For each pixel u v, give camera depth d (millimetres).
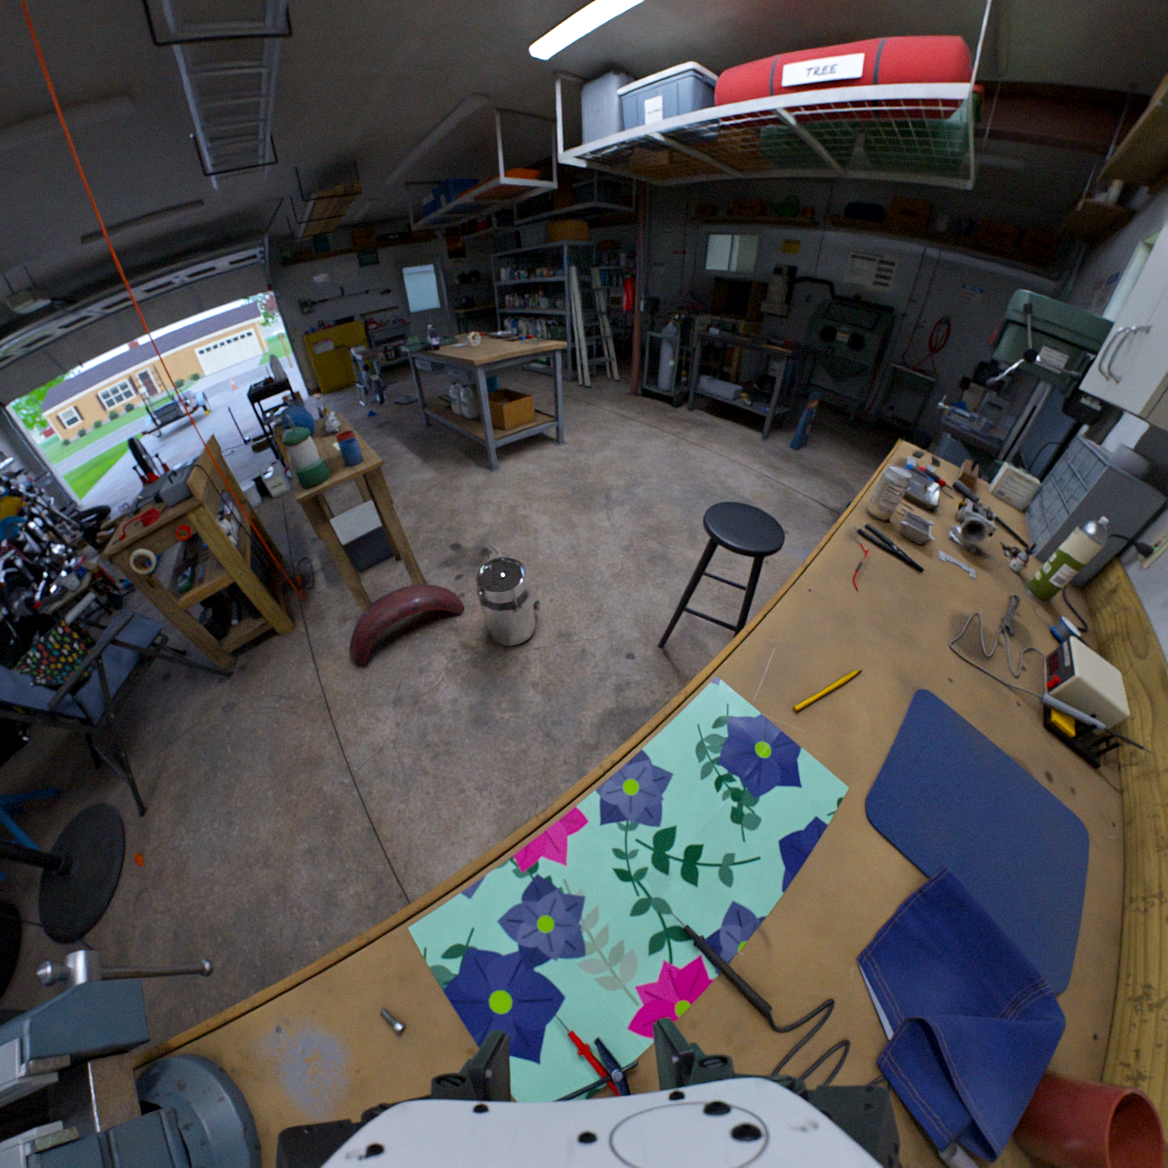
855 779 333
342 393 5394
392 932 257
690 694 437
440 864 979
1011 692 365
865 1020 169
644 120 1299
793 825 310
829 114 806
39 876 643
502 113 1759
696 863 298
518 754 1249
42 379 2484
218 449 1508
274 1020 182
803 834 302
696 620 1647
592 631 1631
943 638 453
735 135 1348
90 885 677
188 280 2996
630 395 4056
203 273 3000
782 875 277
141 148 854
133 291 2362
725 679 445
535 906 279
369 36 777
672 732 400
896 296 2779
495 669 1508
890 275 2696
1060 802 239
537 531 2166
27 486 2635
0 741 893
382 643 1618
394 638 1637
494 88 1439
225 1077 133
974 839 249
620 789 358
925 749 336
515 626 1485
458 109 1619
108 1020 99
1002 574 550
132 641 1032
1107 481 386
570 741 1278
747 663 459
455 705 1393
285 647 1605
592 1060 179
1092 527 359
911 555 602
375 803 1111
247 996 611
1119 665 313
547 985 229
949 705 373
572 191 3447
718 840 311
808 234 3104
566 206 3603
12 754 970
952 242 2002
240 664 1527
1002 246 1573
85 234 1278
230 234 2893
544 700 1401
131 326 3045
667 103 1153
